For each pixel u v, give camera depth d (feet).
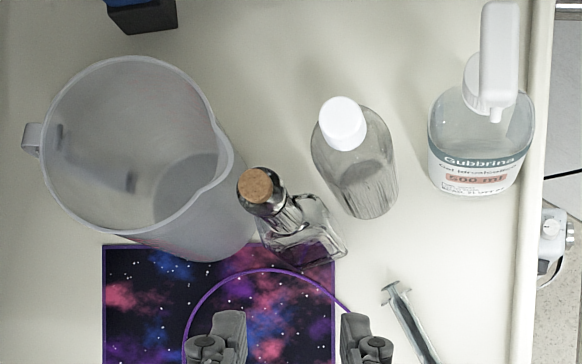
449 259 1.510
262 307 1.526
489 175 1.293
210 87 1.547
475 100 1.017
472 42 1.507
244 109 1.542
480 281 1.505
